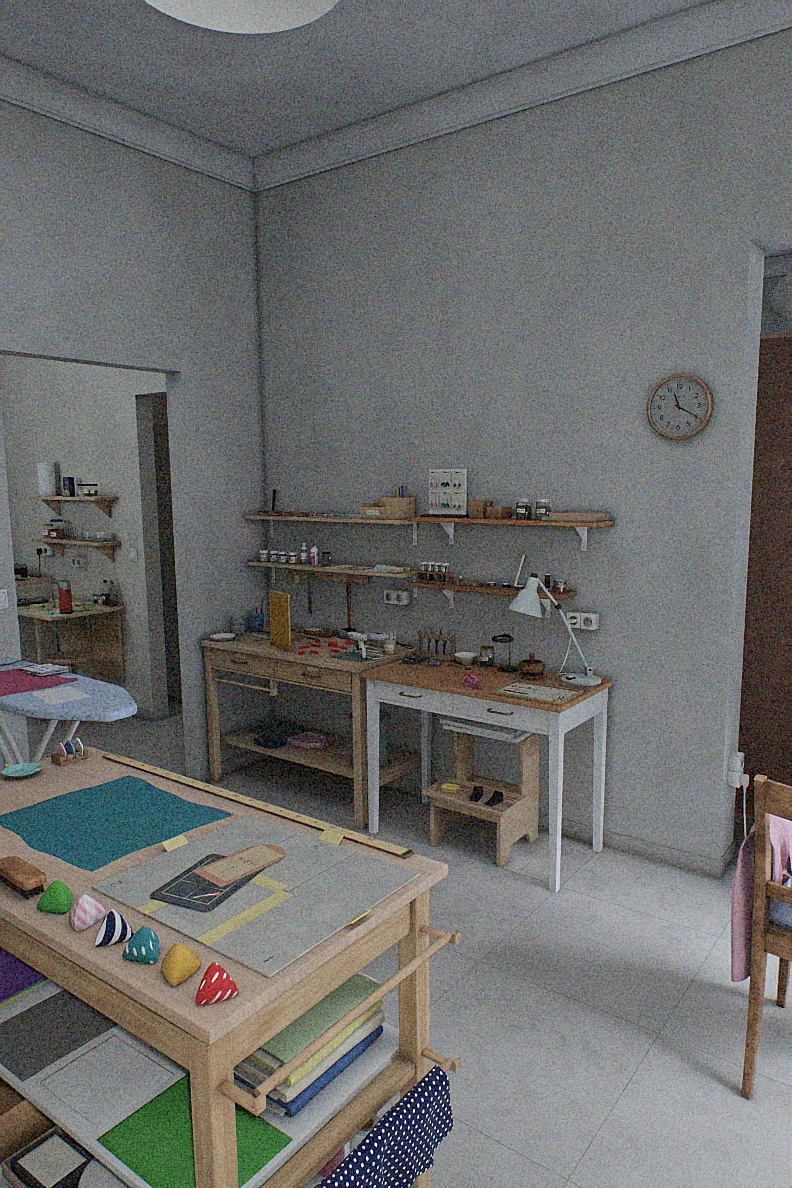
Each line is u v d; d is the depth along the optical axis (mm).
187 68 3179
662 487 3144
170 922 1342
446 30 2924
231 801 1852
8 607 3344
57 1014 1694
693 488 3075
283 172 4051
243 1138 1375
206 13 1648
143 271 3727
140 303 3728
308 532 4289
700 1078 2139
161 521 5767
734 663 3148
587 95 3129
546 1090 2102
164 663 5358
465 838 3568
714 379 2981
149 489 5156
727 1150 1911
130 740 4945
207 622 4196
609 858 3370
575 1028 2337
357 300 3908
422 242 3651
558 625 3484
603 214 3149
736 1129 1972
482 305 3511
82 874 1516
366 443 3984
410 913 1529
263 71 3208
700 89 2888
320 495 4206
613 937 2795
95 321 3555
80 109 3388
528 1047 2261
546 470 3427
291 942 1282
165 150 3742
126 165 3615
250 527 4383
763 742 3488
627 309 3140
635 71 3001
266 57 3101
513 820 3368
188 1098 1465
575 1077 2147
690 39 2862
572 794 3545
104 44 2999
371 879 1480
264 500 4449
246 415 4296
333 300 3996
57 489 5662
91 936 1310
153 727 5199
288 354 4217
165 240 3809
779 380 3270
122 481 5204
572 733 3508
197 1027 1097
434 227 3605
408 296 3731
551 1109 2039
